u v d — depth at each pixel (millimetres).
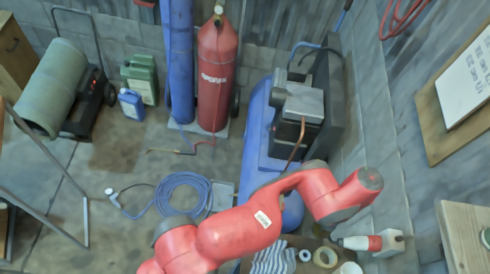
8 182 2083
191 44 1781
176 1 1511
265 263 1090
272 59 2204
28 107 1691
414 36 1060
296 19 1911
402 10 1166
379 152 1158
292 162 1652
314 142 1468
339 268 1083
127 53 2325
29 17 2158
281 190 596
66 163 2201
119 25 2114
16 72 2050
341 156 1525
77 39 2271
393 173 1041
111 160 2257
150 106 2507
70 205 2064
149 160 2297
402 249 915
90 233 1996
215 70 1831
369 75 1349
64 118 1911
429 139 868
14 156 2175
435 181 843
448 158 801
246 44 2118
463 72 753
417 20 1047
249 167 1764
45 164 2177
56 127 1826
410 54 1055
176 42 1723
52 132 1804
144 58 2250
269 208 522
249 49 2152
